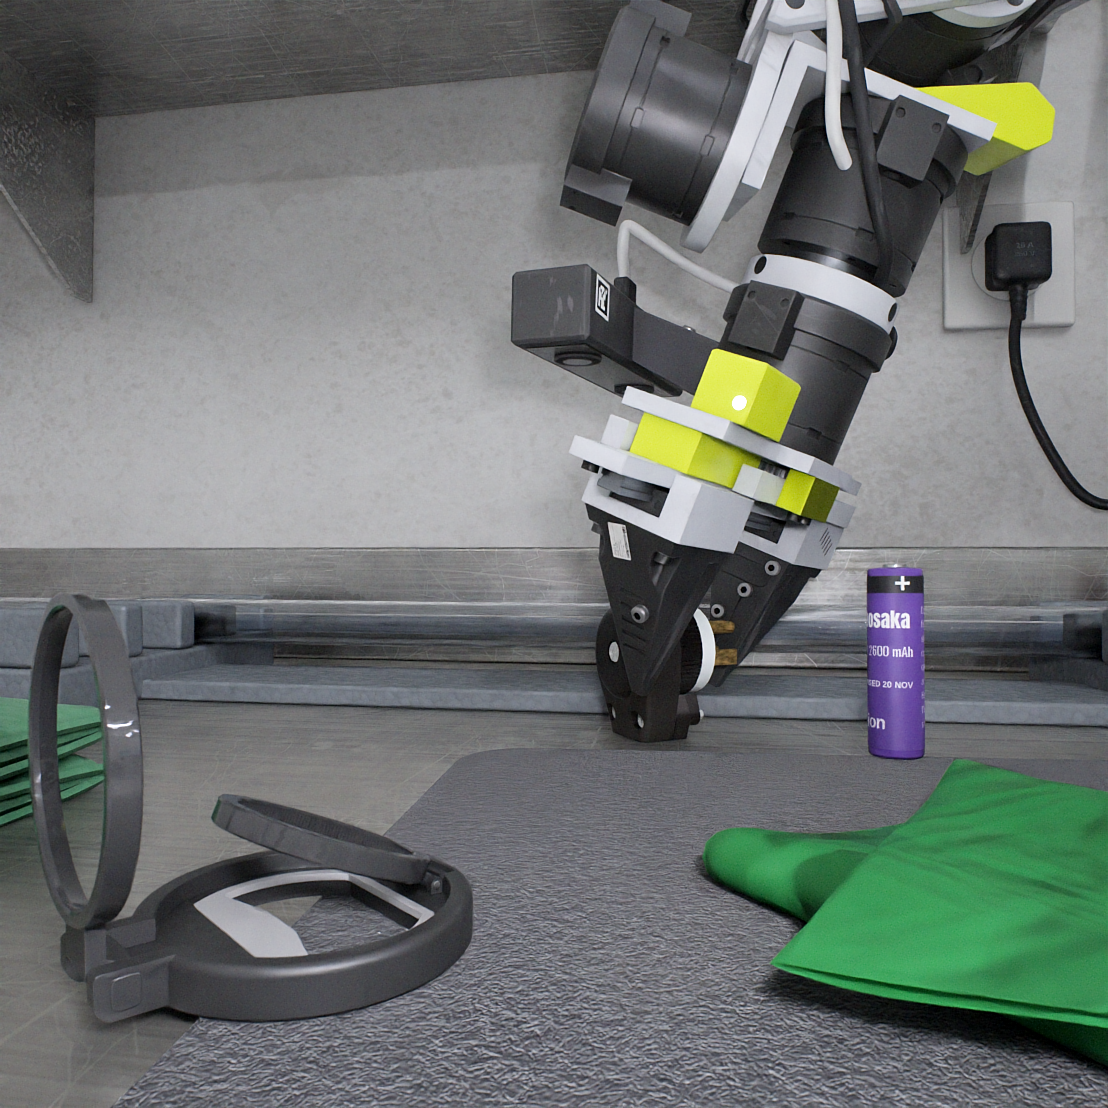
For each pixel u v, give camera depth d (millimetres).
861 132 275
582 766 281
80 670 390
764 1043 118
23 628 378
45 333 708
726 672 373
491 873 183
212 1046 116
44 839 136
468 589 607
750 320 302
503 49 607
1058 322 577
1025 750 319
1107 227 580
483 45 602
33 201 634
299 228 672
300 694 421
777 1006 128
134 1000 122
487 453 648
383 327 661
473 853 196
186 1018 130
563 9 562
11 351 713
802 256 315
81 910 121
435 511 654
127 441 695
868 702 299
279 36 590
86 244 691
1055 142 585
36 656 137
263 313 677
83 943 122
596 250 635
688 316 624
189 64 623
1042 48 587
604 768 279
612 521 290
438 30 585
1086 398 582
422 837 208
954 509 595
